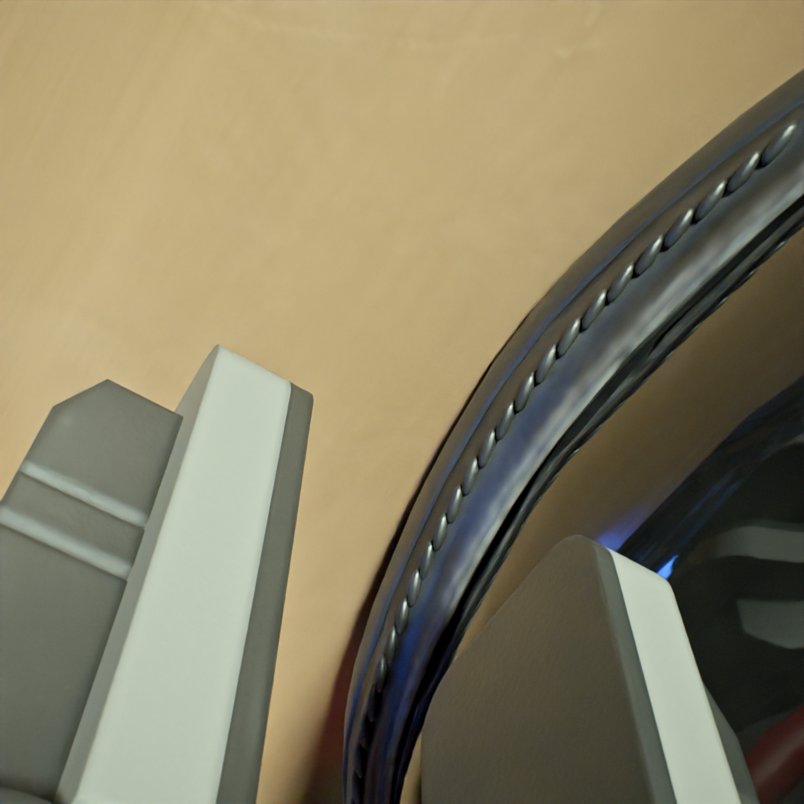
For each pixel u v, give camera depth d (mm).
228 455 58
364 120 107
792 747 79
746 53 103
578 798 61
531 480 108
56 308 117
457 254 114
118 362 120
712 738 63
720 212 95
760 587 78
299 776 152
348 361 120
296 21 102
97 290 116
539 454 105
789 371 77
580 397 102
